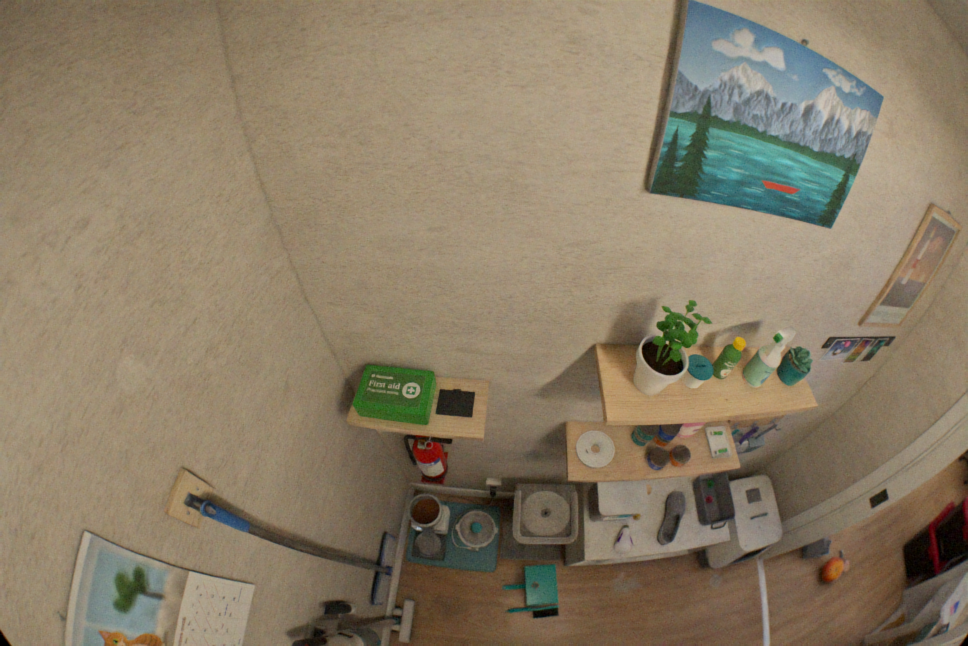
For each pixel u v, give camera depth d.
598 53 0.375
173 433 0.349
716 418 0.613
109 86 0.189
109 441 0.232
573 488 1.302
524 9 0.345
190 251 0.395
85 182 0.196
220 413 0.460
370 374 0.853
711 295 0.640
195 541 0.338
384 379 0.843
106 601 0.123
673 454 0.901
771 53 0.296
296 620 0.543
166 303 0.353
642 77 0.387
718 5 0.289
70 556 0.107
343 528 0.897
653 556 1.392
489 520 1.543
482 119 0.458
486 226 0.585
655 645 1.040
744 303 0.645
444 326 0.773
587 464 0.923
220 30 0.339
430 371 0.864
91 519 0.165
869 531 1.058
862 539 1.044
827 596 0.879
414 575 1.412
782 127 0.366
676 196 0.485
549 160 0.493
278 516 0.585
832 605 0.810
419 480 1.669
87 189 0.202
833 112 0.317
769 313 0.656
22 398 0.112
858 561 0.940
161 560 0.256
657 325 0.614
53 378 0.162
